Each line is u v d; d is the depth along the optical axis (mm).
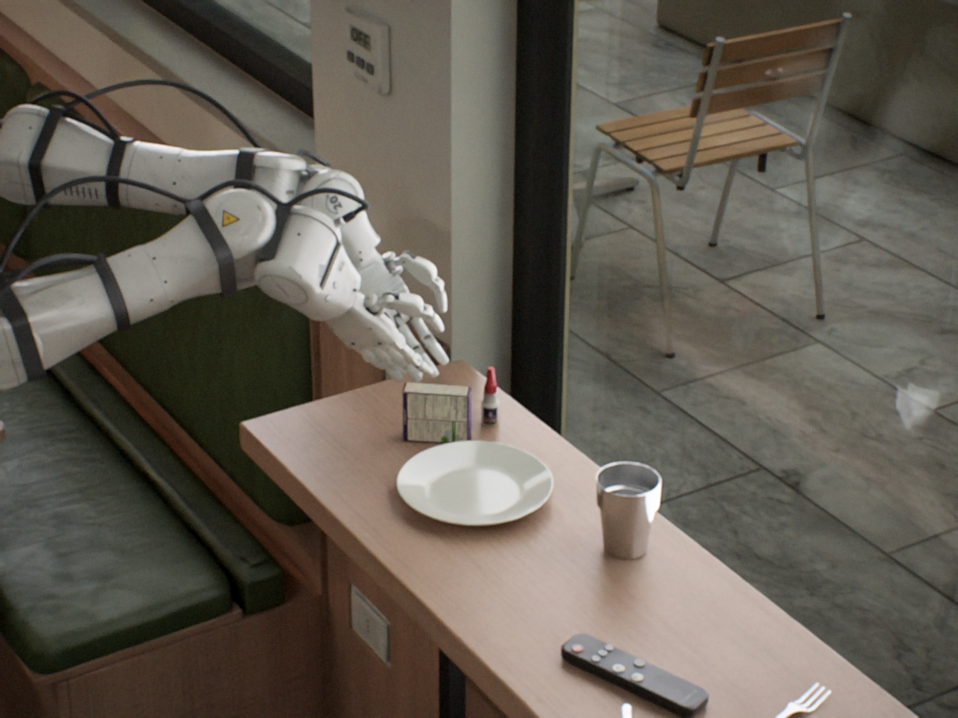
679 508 4391
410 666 3231
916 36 6053
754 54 4697
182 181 2431
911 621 4034
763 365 4962
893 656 3933
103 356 4156
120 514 3524
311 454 2563
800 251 5535
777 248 5552
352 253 2461
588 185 5173
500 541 2389
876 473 4522
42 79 4046
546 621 2249
